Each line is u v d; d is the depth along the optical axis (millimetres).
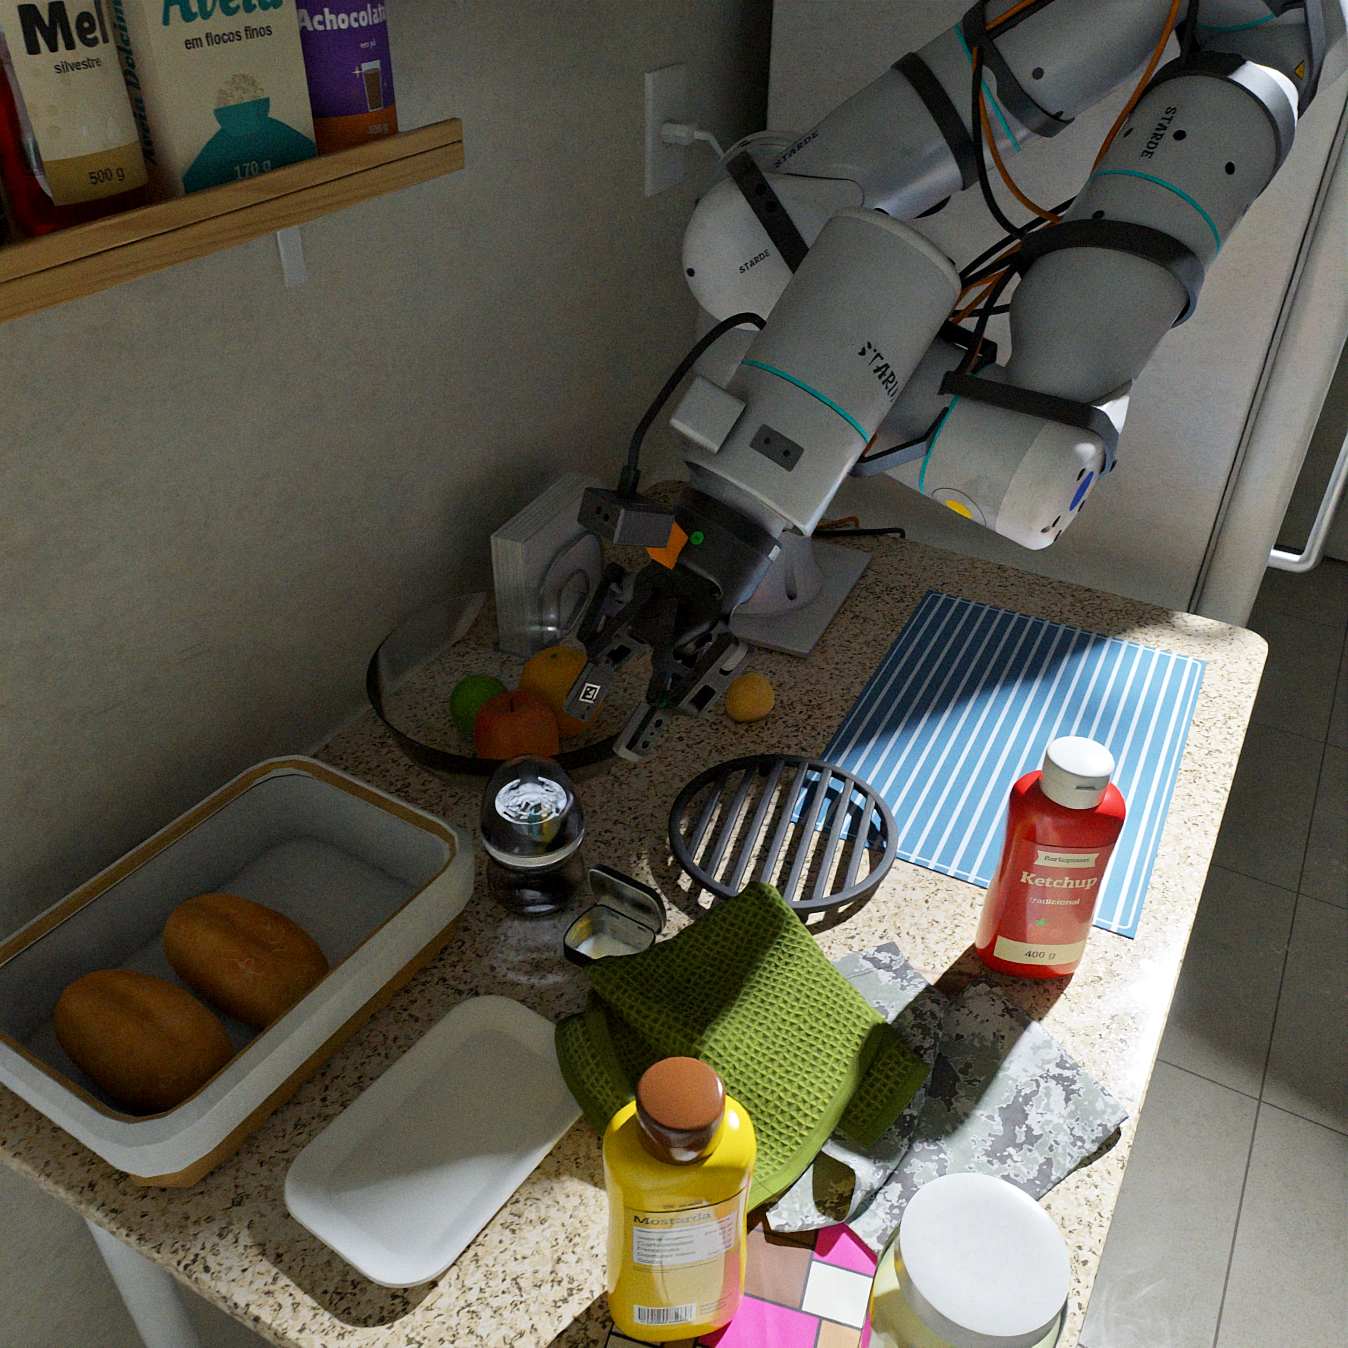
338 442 978
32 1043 794
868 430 769
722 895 893
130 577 835
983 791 1016
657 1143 551
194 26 636
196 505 867
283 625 984
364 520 1035
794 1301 667
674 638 771
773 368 748
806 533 779
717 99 1355
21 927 787
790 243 946
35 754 809
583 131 1148
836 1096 754
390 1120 749
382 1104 755
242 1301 664
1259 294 1169
